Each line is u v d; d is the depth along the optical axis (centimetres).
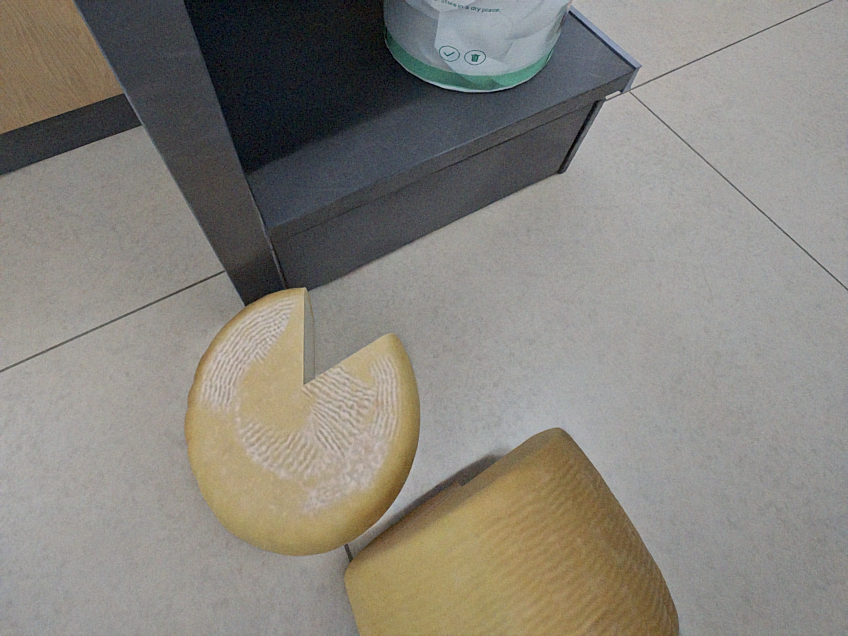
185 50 26.3
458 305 58.1
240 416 41.2
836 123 73.8
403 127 50.4
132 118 72.3
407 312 57.6
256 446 39.9
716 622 42.0
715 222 64.3
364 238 54.4
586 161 70.1
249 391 42.4
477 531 30.5
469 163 52.9
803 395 52.2
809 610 42.4
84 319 57.4
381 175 47.0
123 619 42.3
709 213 65.1
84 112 67.8
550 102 52.2
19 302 58.6
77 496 47.4
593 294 58.8
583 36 58.3
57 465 48.9
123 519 46.3
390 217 53.6
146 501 47.1
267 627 41.9
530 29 46.7
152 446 49.8
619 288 59.2
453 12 45.3
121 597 43.1
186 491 47.6
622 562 31.0
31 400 52.4
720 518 46.1
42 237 63.6
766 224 64.1
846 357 54.4
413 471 48.5
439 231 63.8
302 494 38.0
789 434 50.1
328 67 55.6
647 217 64.8
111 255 62.1
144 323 57.1
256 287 50.4
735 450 49.3
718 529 45.7
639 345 55.3
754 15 88.5
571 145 63.5
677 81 79.1
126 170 69.7
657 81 79.2
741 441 49.8
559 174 68.8
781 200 66.1
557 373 53.6
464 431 50.4
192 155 32.3
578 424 50.8
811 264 60.8
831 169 69.0
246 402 41.9
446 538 30.7
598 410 51.5
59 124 67.4
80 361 54.7
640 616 29.4
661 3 90.7
